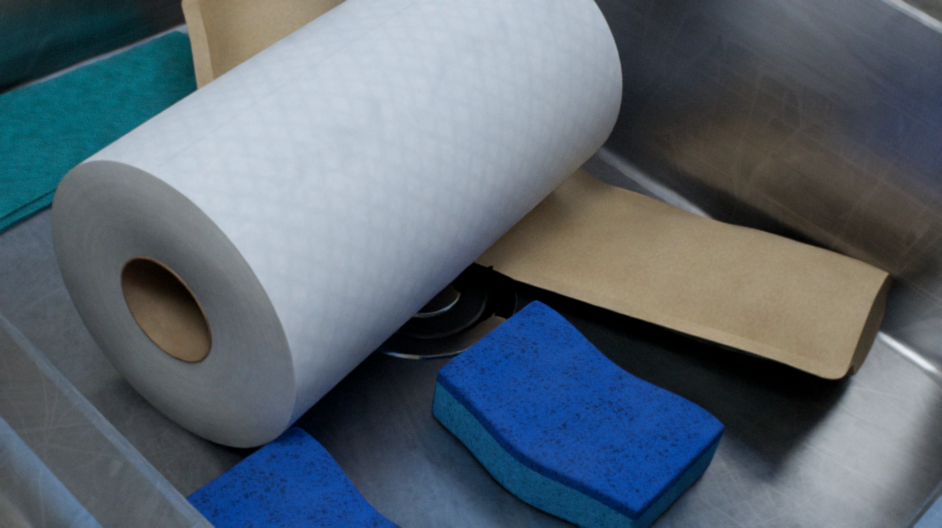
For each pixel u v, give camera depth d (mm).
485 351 538
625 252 597
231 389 482
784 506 533
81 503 300
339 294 463
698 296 573
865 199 604
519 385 526
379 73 503
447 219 508
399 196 486
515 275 595
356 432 531
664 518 520
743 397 578
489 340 543
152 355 503
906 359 612
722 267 576
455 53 526
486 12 547
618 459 504
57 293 564
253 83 488
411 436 534
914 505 543
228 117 468
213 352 476
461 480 521
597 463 501
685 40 641
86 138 642
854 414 580
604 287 588
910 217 591
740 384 584
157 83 681
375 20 528
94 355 540
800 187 627
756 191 645
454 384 523
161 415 522
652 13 648
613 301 583
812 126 610
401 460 524
